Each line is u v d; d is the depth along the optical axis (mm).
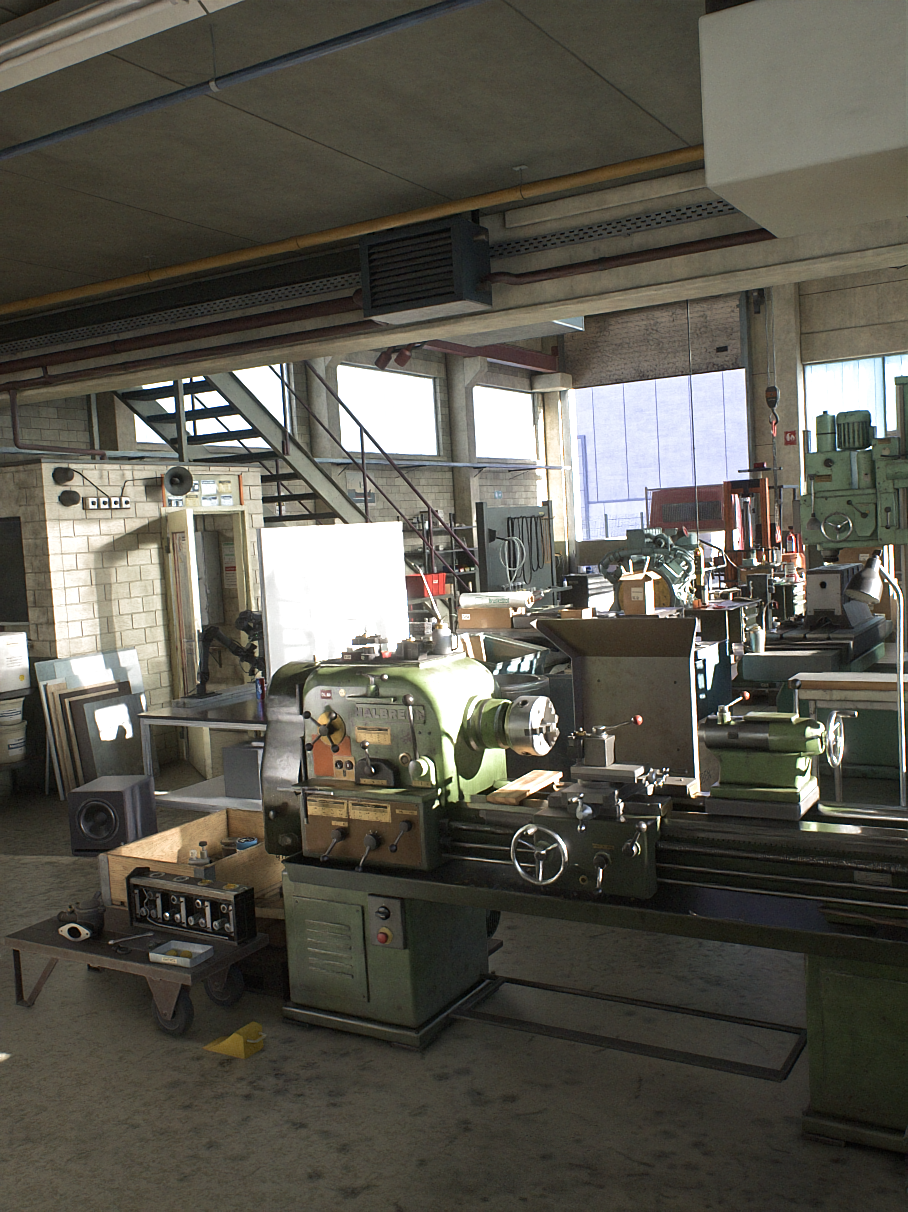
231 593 10369
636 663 4091
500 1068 3723
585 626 4083
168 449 14105
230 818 5486
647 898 3359
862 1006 3103
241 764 6780
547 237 5643
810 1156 3117
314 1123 3446
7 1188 3192
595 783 3489
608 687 4155
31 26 3342
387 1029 3929
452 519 20094
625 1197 2979
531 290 5755
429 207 5299
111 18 3293
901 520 7269
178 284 6952
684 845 3381
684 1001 4150
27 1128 3517
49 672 8167
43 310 7521
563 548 23393
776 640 7445
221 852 5443
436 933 4007
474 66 3928
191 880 4407
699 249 5200
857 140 1132
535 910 3480
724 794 3398
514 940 4854
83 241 5880
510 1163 3169
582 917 3400
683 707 4015
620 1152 3191
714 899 3487
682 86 4226
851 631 7367
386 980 3936
